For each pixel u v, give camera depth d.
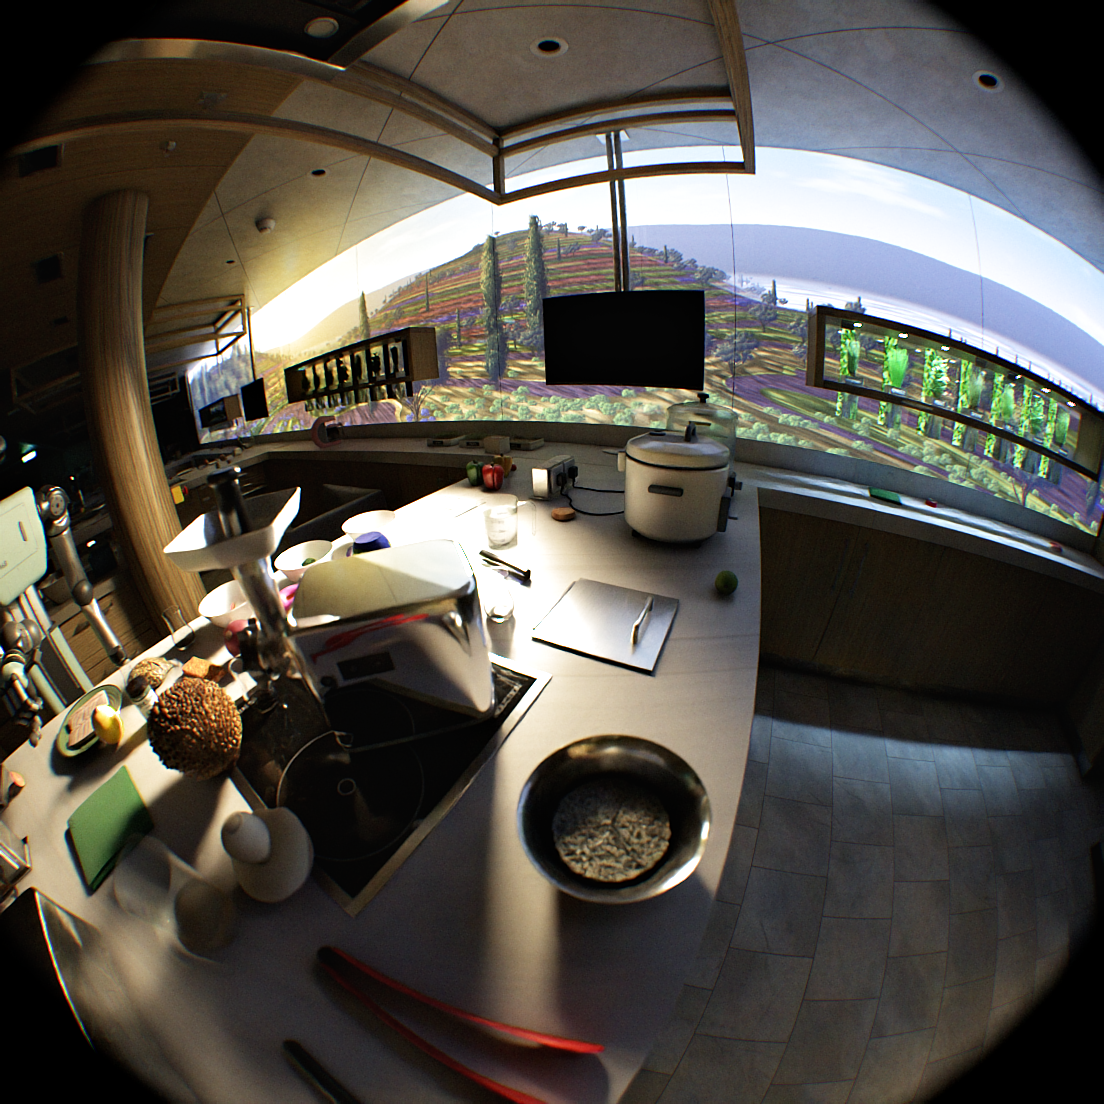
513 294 1.880
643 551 0.908
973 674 1.048
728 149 1.008
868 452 1.369
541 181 1.478
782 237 1.140
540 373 2.030
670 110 0.815
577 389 1.974
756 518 1.073
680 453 0.806
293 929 0.198
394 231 1.986
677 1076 0.268
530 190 1.150
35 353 0.738
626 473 0.948
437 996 0.169
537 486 1.260
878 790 0.949
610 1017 0.152
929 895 0.472
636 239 1.460
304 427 3.374
